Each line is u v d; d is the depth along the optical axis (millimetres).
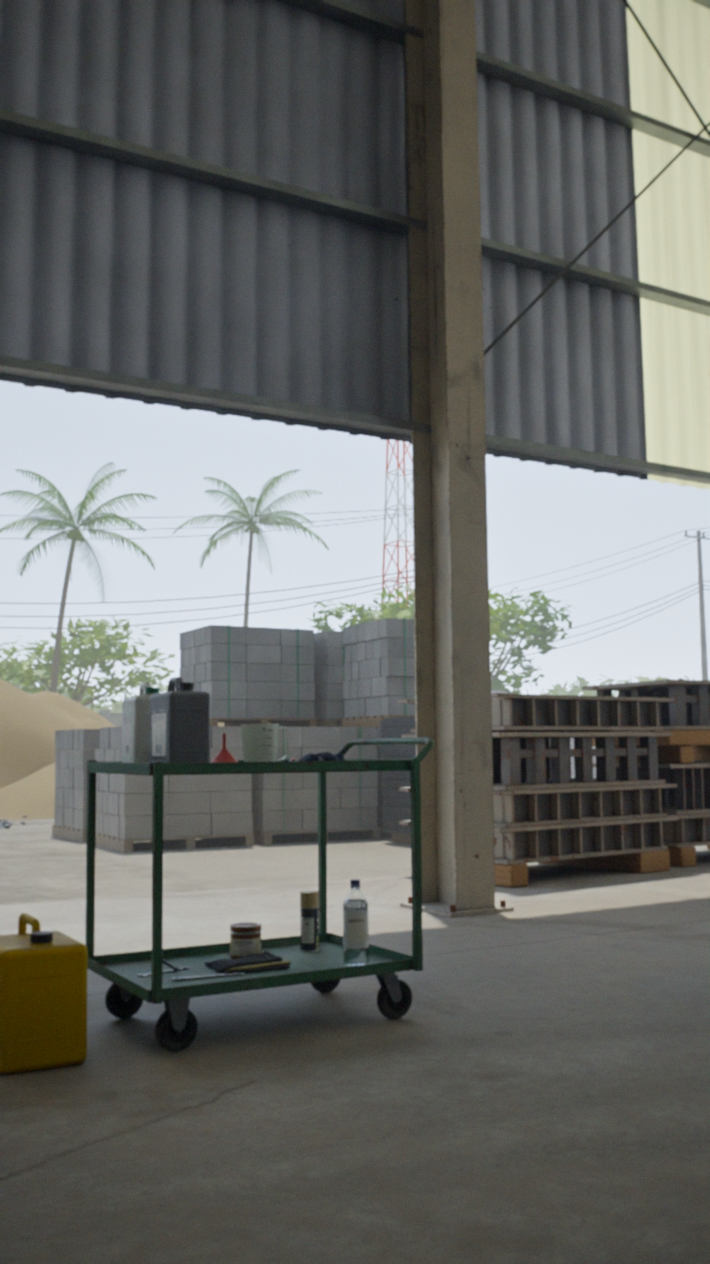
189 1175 2239
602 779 7476
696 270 7840
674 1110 2610
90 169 5624
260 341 6042
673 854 7925
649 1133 2457
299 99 6299
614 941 4915
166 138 5855
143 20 5851
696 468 7640
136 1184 2192
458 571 5972
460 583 5971
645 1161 2288
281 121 6224
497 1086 2822
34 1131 2501
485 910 5779
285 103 6282
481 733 5946
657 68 7851
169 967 3573
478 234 6268
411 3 6633
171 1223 2007
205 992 3171
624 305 7443
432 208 6481
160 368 5716
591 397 7246
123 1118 2593
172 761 3260
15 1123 2555
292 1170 2265
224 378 5920
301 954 3788
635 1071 2934
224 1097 2751
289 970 3514
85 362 5516
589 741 7386
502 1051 3151
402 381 6469
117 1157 2340
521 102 7156
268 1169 2271
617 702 7556
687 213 7892
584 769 7336
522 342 6981
